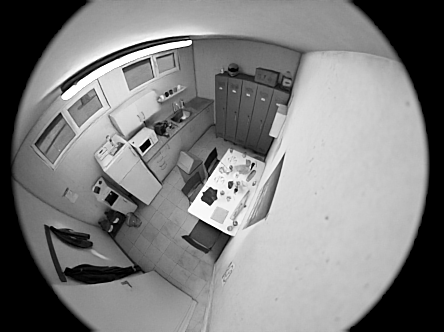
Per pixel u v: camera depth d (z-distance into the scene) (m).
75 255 0.533
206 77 2.701
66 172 0.906
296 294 0.099
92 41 0.076
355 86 0.125
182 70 2.325
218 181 1.960
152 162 2.159
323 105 0.317
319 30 0.104
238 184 1.818
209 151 3.284
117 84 1.262
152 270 1.607
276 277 0.184
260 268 0.286
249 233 0.747
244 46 1.727
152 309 0.622
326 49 0.248
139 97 1.583
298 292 0.099
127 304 0.468
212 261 1.828
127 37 0.202
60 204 0.795
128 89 1.531
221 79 2.122
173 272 1.646
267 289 0.176
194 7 0.111
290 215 0.316
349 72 0.139
